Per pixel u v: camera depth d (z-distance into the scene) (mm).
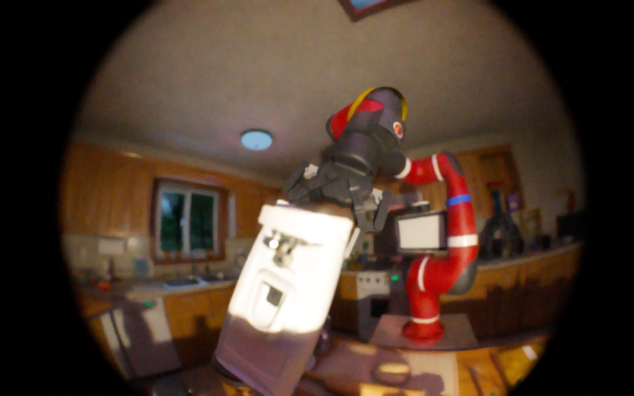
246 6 421
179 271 1504
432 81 947
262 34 611
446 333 500
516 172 1165
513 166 1228
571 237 563
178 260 1507
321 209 2560
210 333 1182
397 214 2222
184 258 1603
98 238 706
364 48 751
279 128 1587
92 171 634
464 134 1638
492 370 190
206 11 372
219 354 146
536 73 428
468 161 1505
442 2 340
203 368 954
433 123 1507
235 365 141
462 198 437
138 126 973
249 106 1204
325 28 619
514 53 411
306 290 141
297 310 139
